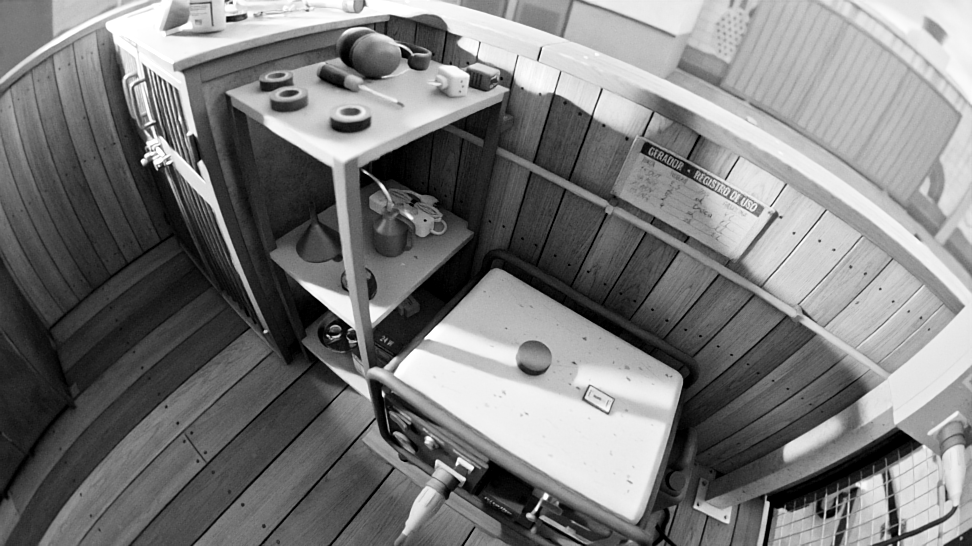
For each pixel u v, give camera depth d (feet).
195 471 2.502
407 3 2.531
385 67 2.001
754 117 17.740
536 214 3.050
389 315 3.827
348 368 3.294
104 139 2.729
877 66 13.914
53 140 2.030
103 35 2.090
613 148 2.415
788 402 2.706
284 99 1.575
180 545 1.958
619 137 2.351
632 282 2.929
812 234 1.980
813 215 1.925
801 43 15.951
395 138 1.629
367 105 1.800
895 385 1.577
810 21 14.983
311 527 2.555
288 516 2.557
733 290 2.494
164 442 2.545
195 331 3.476
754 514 3.346
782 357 2.531
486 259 2.998
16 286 1.842
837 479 2.654
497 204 3.199
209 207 2.373
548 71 2.334
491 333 2.430
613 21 14.415
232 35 1.664
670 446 2.303
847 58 14.812
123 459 2.211
